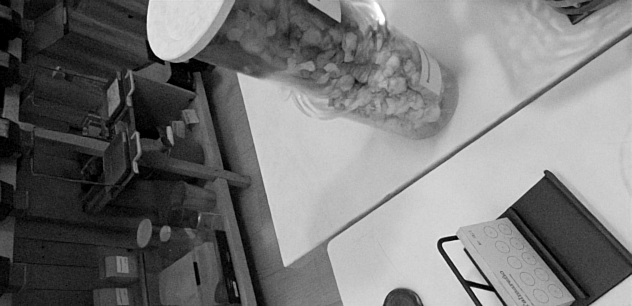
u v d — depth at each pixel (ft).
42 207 6.189
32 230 6.044
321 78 1.320
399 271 1.675
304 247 2.017
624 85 1.310
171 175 6.616
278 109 2.334
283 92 2.336
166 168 6.106
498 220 1.407
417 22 1.854
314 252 2.030
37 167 6.611
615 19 1.362
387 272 1.708
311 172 2.083
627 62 1.317
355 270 1.808
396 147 1.797
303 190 2.094
